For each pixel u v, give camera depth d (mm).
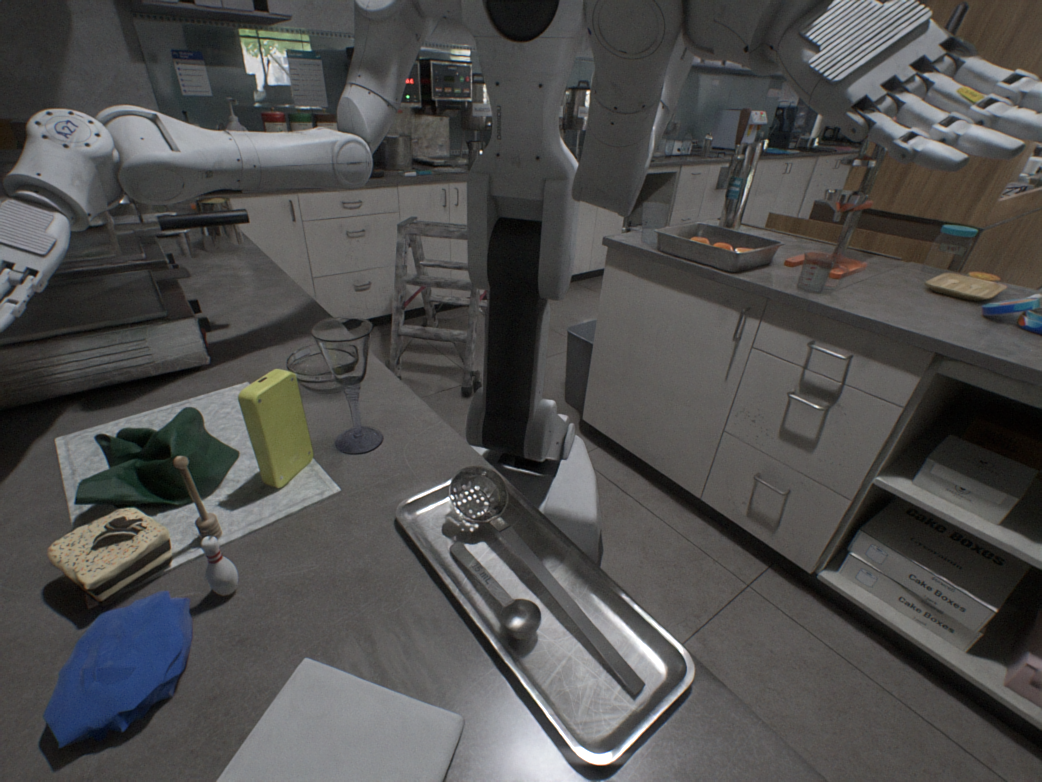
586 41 4127
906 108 313
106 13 2461
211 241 1407
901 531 1413
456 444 692
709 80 5182
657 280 1654
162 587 480
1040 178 3590
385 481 621
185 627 423
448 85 2973
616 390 1966
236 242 1438
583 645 444
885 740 1215
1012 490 1141
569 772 361
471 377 2483
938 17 2111
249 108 2967
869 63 322
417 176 2821
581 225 3779
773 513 1557
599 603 482
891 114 320
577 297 3816
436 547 533
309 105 3143
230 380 817
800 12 345
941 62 313
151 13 2546
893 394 1196
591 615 470
